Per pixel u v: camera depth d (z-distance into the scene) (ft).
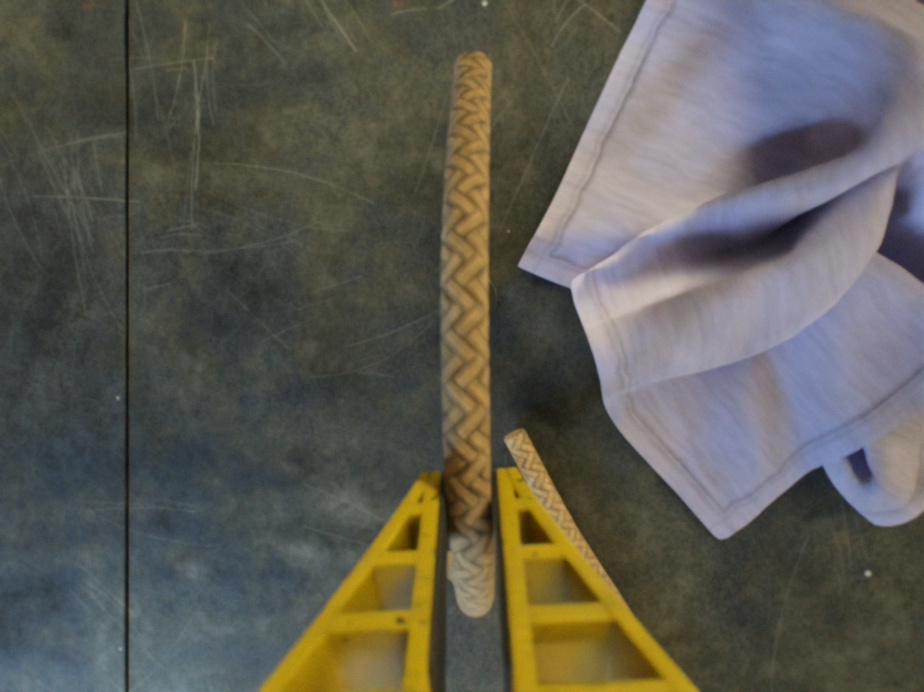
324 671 0.308
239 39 0.808
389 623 0.307
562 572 0.349
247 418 0.879
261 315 0.856
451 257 0.390
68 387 0.895
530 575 0.350
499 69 0.787
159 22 0.814
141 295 0.867
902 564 0.830
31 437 0.910
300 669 0.287
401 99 0.802
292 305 0.851
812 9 0.666
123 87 0.830
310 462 0.880
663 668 0.273
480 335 0.385
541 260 0.802
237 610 0.921
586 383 0.832
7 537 0.936
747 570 0.849
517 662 0.280
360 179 0.820
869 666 0.853
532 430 0.847
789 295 0.697
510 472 0.427
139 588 0.929
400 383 0.853
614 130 0.780
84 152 0.846
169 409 0.886
